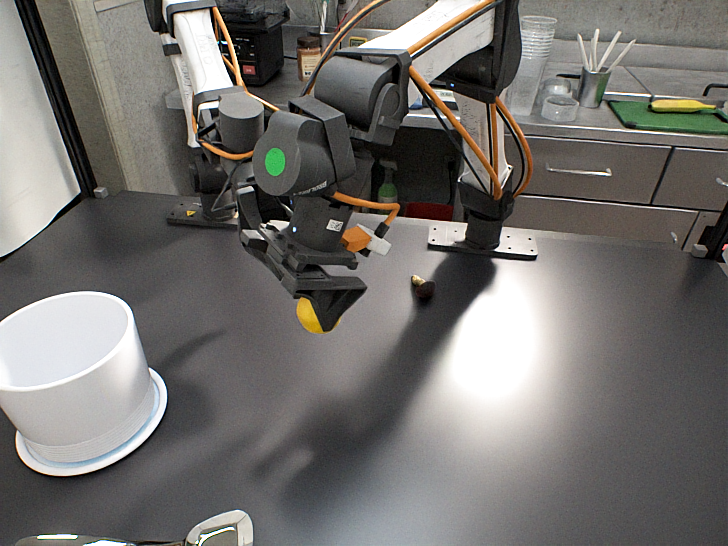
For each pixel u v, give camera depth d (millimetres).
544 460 573
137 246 908
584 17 1890
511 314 778
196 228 962
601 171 1500
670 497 540
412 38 493
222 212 958
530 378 673
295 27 2034
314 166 424
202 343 712
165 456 566
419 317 768
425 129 2242
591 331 750
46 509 514
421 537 500
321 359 692
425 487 543
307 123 412
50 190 974
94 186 1049
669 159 1453
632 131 1418
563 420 618
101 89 1366
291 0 2016
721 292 835
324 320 558
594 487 547
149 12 783
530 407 633
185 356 691
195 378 660
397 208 572
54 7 1240
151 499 525
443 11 532
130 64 1488
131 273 842
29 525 501
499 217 864
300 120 410
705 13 1823
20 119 883
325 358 694
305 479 547
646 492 544
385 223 579
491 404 636
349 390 649
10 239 879
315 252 499
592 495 540
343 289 531
